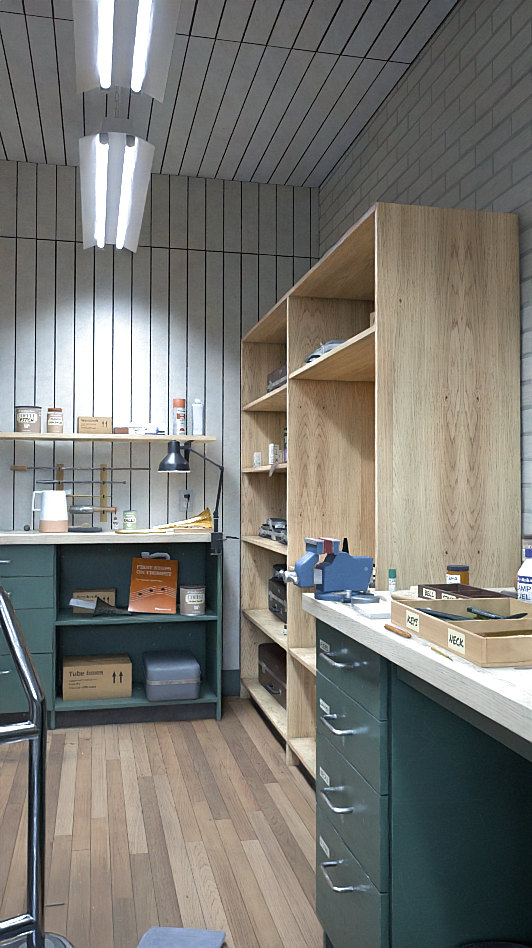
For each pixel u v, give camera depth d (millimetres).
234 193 4236
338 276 2873
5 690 3514
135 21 2017
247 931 1951
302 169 4092
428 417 2190
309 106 3417
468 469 2213
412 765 1459
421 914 1456
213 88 3265
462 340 2218
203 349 4180
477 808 1486
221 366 4199
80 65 2170
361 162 3654
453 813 1475
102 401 4059
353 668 1608
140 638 4048
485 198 2486
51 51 2991
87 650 3989
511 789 1502
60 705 3590
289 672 3128
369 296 3171
